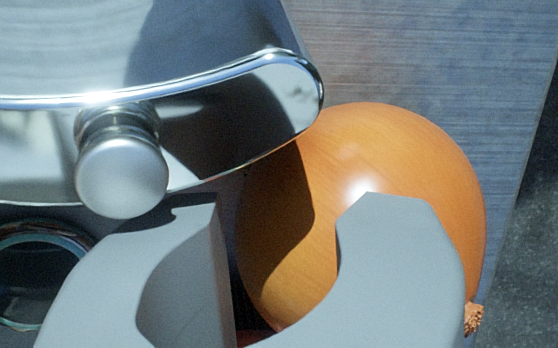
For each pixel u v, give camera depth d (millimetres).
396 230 199
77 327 168
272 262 259
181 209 217
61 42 220
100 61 211
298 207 253
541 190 1481
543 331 1651
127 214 198
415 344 157
